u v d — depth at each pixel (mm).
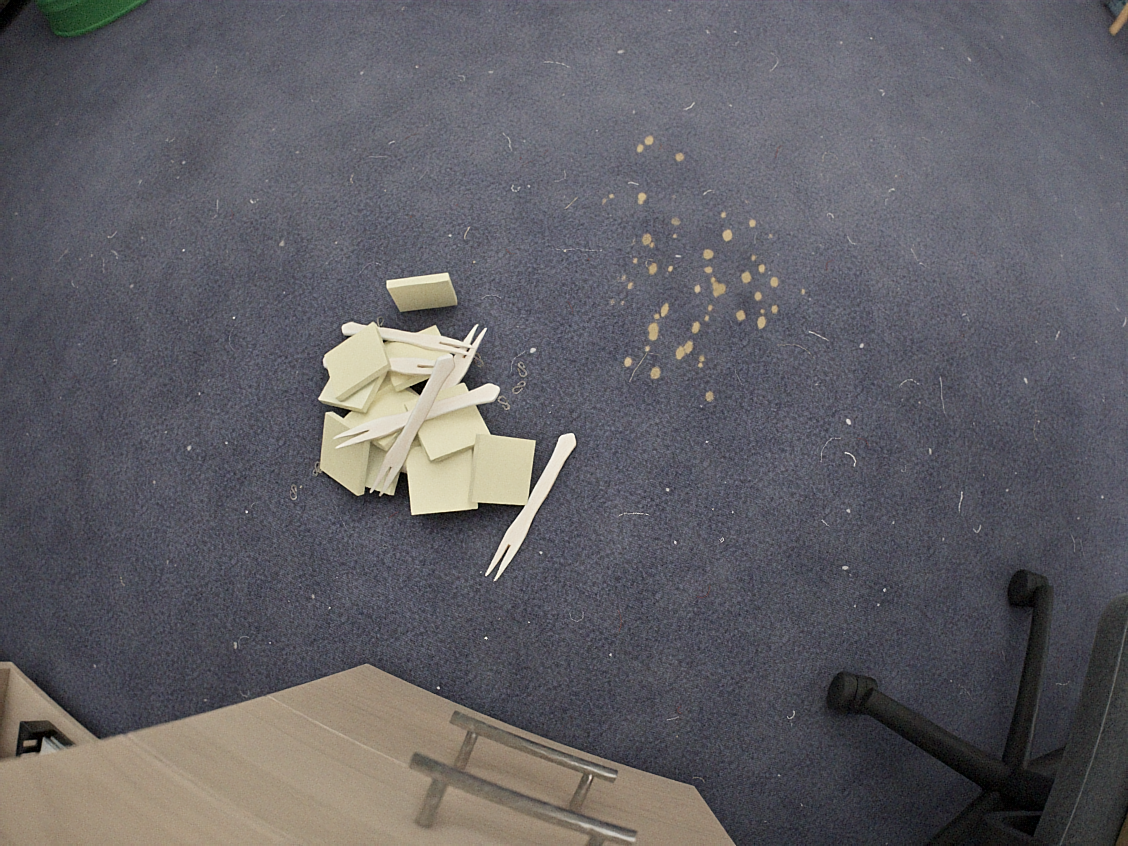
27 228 942
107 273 906
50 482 826
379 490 794
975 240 896
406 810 351
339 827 289
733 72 969
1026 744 609
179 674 762
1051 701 725
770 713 747
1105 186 937
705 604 781
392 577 794
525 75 967
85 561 798
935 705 738
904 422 829
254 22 1032
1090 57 1043
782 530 800
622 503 811
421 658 771
